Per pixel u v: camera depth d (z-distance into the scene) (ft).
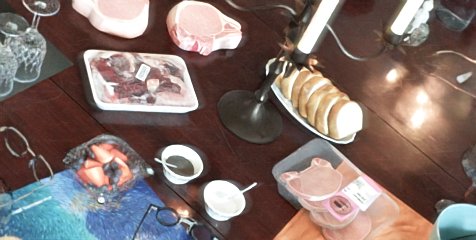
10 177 5.402
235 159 6.122
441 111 7.227
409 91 7.253
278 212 5.946
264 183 6.071
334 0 5.054
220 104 6.382
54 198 5.410
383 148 6.705
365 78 7.169
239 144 6.226
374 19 7.732
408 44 5.832
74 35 6.365
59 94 5.961
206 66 6.625
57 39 6.283
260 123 6.344
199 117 6.263
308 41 5.253
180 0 7.012
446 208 5.900
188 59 6.608
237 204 5.771
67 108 5.906
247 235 5.733
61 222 5.317
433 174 6.708
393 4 7.978
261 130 6.326
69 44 6.291
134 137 5.941
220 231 5.679
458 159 6.916
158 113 6.155
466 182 6.776
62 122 5.815
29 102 5.829
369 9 7.803
